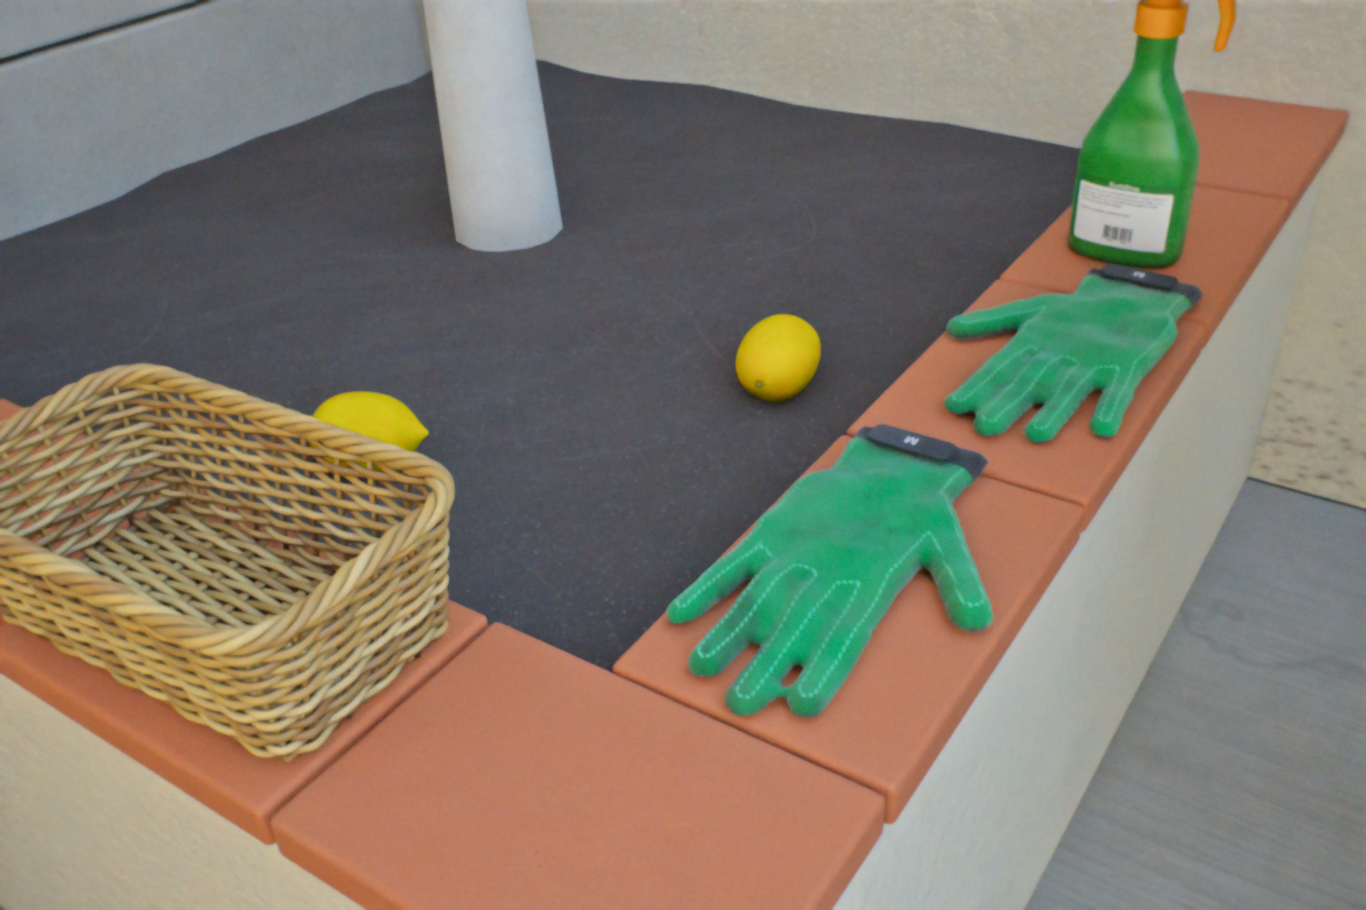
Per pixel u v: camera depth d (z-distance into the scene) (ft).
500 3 3.538
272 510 2.203
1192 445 3.277
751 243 3.845
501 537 2.628
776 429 2.936
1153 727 3.610
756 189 4.191
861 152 4.440
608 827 1.691
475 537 2.635
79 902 2.770
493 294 3.656
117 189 4.573
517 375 3.214
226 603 2.134
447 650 2.010
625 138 4.645
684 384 3.144
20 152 4.239
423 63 5.642
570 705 1.887
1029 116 4.394
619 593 2.474
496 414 3.066
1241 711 3.642
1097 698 3.146
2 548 1.817
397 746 1.836
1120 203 2.923
